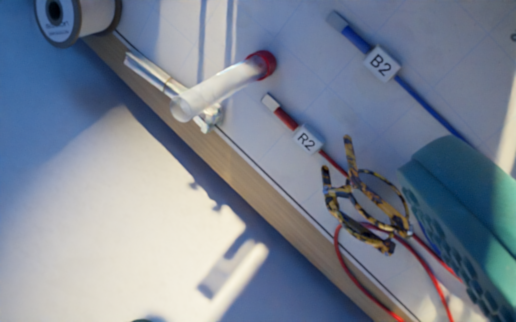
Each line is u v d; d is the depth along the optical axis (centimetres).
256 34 27.2
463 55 20.9
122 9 32.1
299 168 30.5
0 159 27.4
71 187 29.6
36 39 36.8
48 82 34.5
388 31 22.6
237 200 38.2
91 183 30.8
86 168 31.4
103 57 35.9
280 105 28.6
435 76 22.4
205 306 29.5
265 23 26.5
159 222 32.1
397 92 24.1
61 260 25.7
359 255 31.3
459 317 28.8
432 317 30.2
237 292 31.8
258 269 34.4
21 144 29.2
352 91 25.6
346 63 25.0
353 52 24.4
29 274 23.8
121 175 32.9
